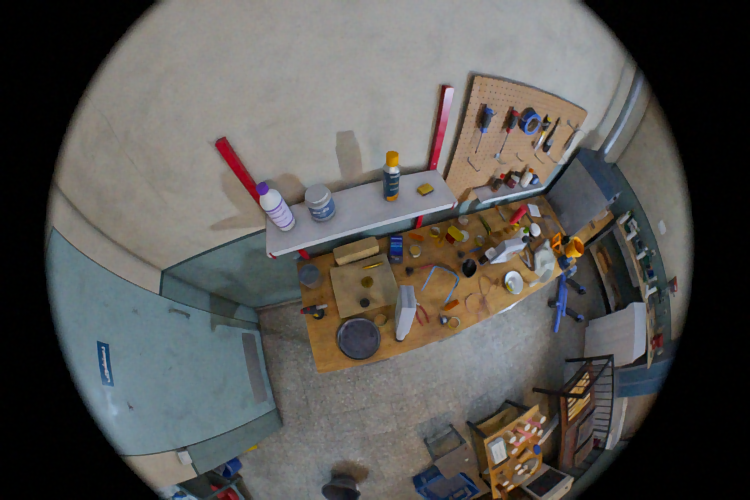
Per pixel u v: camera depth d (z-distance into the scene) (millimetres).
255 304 1666
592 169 667
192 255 764
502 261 1011
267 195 511
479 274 1015
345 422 1339
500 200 1180
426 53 339
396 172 555
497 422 1077
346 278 1030
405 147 637
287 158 547
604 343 940
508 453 689
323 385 1508
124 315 388
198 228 639
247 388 1160
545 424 975
